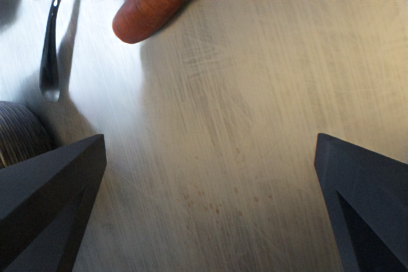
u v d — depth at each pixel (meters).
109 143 0.458
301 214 0.294
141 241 0.455
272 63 0.286
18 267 0.119
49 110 0.541
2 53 0.606
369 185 0.097
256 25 0.289
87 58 0.452
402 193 0.087
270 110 0.296
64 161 0.122
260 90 0.299
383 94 0.232
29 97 0.574
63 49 0.483
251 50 0.297
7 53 0.594
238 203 0.339
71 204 0.130
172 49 0.356
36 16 0.511
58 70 0.502
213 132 0.343
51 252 0.120
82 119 0.487
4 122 0.528
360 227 0.109
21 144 0.520
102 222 0.507
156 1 0.320
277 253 0.318
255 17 0.288
